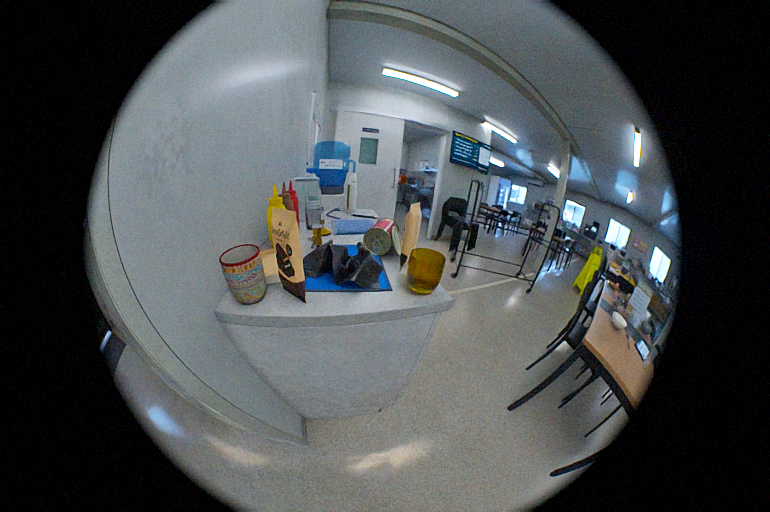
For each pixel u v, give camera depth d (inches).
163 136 2.40
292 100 23.25
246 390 9.73
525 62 22.50
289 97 21.17
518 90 39.58
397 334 14.19
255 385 11.73
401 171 267.61
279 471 9.23
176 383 2.59
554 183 204.16
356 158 93.23
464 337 49.63
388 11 16.60
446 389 33.17
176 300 4.98
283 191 19.67
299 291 11.29
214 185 9.02
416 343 15.79
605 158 38.28
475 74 46.09
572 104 25.97
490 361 39.77
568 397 16.76
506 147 143.69
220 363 7.73
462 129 100.56
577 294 69.55
